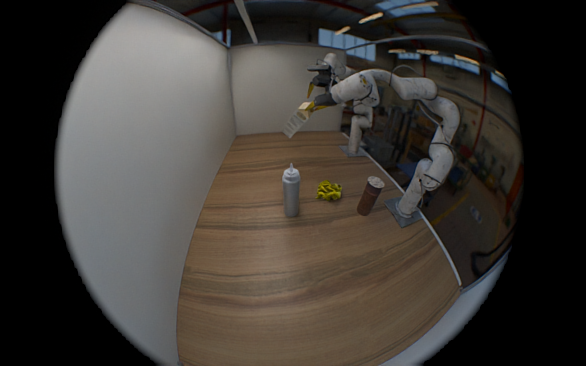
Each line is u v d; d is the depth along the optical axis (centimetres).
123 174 20.4
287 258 47.9
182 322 19.4
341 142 135.8
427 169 41.5
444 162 32.6
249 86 125.7
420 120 285.1
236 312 29.1
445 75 336.2
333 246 51.4
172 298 24.5
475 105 220.6
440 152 33.5
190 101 55.9
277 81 126.5
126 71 13.9
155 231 30.2
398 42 571.3
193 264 41.3
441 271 27.7
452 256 78.7
